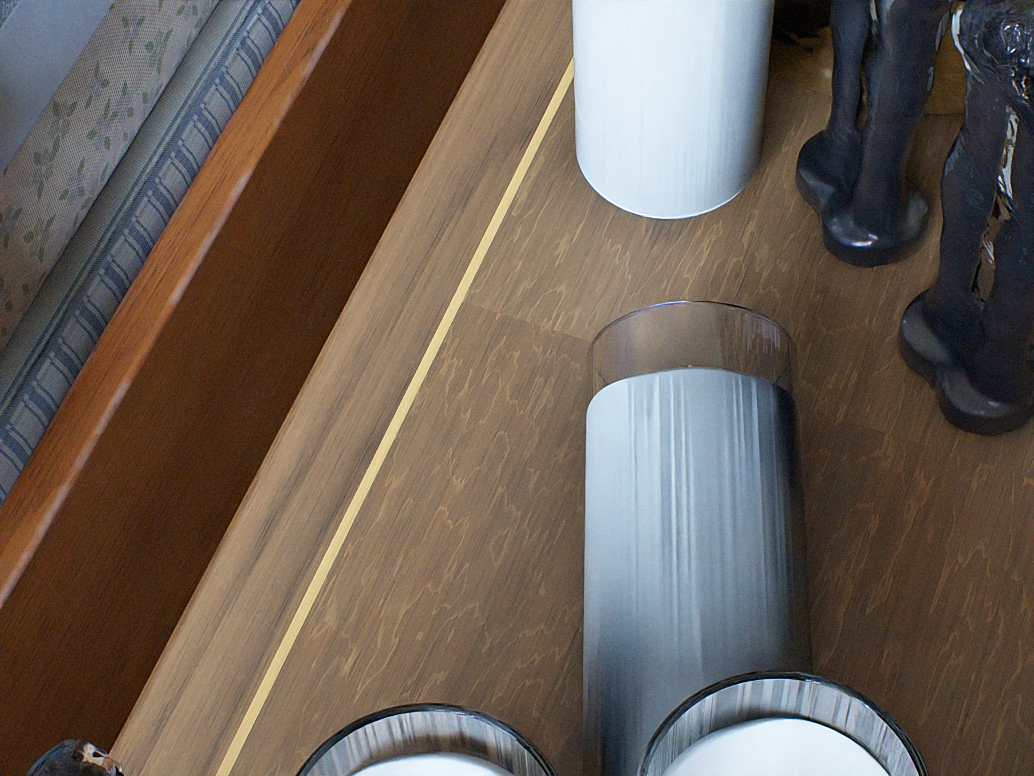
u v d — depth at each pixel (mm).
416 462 780
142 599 983
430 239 834
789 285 815
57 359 942
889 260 815
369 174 1106
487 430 786
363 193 1106
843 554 753
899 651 732
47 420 940
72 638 918
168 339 919
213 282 948
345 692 732
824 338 802
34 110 808
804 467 772
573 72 876
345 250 1107
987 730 715
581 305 814
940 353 779
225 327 979
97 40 874
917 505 762
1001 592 742
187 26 953
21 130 803
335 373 802
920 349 781
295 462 782
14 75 787
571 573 753
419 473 777
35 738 912
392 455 782
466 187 847
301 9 1001
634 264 823
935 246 822
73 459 874
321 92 1004
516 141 858
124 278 974
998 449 773
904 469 770
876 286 814
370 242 1142
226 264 957
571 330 808
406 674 735
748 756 554
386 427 788
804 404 787
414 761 556
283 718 727
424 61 1136
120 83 906
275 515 770
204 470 1009
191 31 960
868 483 768
